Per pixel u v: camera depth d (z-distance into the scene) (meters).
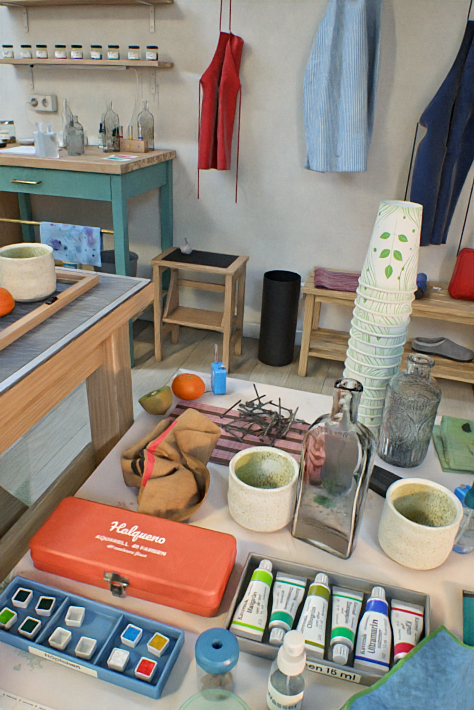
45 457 1.903
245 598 0.533
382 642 0.501
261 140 2.414
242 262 2.377
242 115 2.389
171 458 0.692
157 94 2.452
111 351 0.896
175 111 2.464
